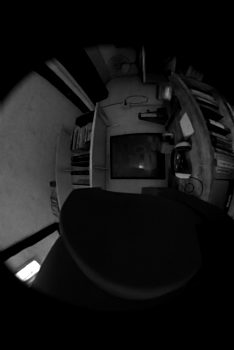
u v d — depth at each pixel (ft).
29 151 1.205
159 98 0.784
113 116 1.876
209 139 0.359
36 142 1.294
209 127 0.453
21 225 1.240
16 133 0.637
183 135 0.795
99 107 1.337
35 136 1.177
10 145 0.613
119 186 2.009
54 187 1.946
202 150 0.483
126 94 1.644
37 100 0.609
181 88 0.353
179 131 0.874
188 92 0.302
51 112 1.176
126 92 1.628
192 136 0.599
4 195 0.685
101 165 1.772
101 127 1.597
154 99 1.416
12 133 0.538
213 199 0.420
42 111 0.933
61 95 1.024
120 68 0.866
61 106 1.297
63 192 2.022
